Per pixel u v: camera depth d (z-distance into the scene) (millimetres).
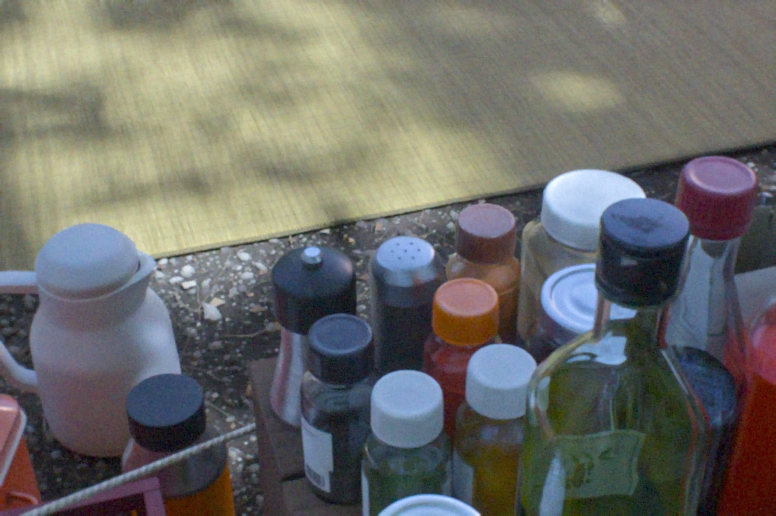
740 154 1712
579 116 1782
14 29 2023
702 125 1759
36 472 1244
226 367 1372
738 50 1940
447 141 1730
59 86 1868
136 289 1179
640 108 1799
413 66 1908
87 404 1201
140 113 1801
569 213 676
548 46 1957
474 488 611
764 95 1826
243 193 1631
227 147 1723
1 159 1704
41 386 1225
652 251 409
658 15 2042
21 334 1425
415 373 581
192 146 1726
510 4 2078
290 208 1602
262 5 2086
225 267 1520
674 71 1887
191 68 1910
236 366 1373
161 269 1519
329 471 635
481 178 1654
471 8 2068
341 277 651
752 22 2016
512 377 579
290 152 1710
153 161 1696
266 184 1647
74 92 1853
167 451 907
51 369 1189
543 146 1718
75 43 1981
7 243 1546
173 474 916
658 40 1970
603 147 1714
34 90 1859
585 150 1708
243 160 1696
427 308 681
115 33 2008
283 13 2061
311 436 627
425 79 1874
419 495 537
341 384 602
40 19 2052
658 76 1875
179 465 916
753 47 1947
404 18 2039
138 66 1917
